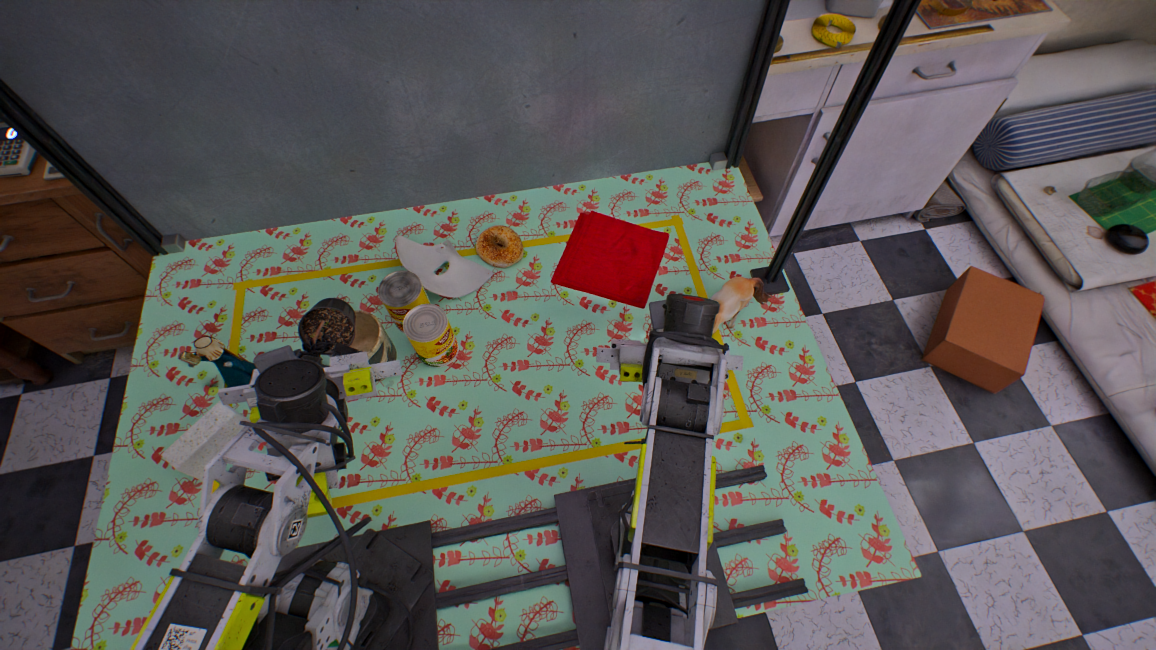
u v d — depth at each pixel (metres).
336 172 1.130
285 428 0.551
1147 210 1.944
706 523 0.524
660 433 0.581
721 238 1.207
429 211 1.244
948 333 1.733
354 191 1.180
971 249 2.058
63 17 0.809
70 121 0.938
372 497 0.948
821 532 0.920
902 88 1.550
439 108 1.051
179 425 1.010
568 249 1.191
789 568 0.894
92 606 0.872
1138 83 2.138
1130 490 1.645
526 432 1.002
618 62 1.043
